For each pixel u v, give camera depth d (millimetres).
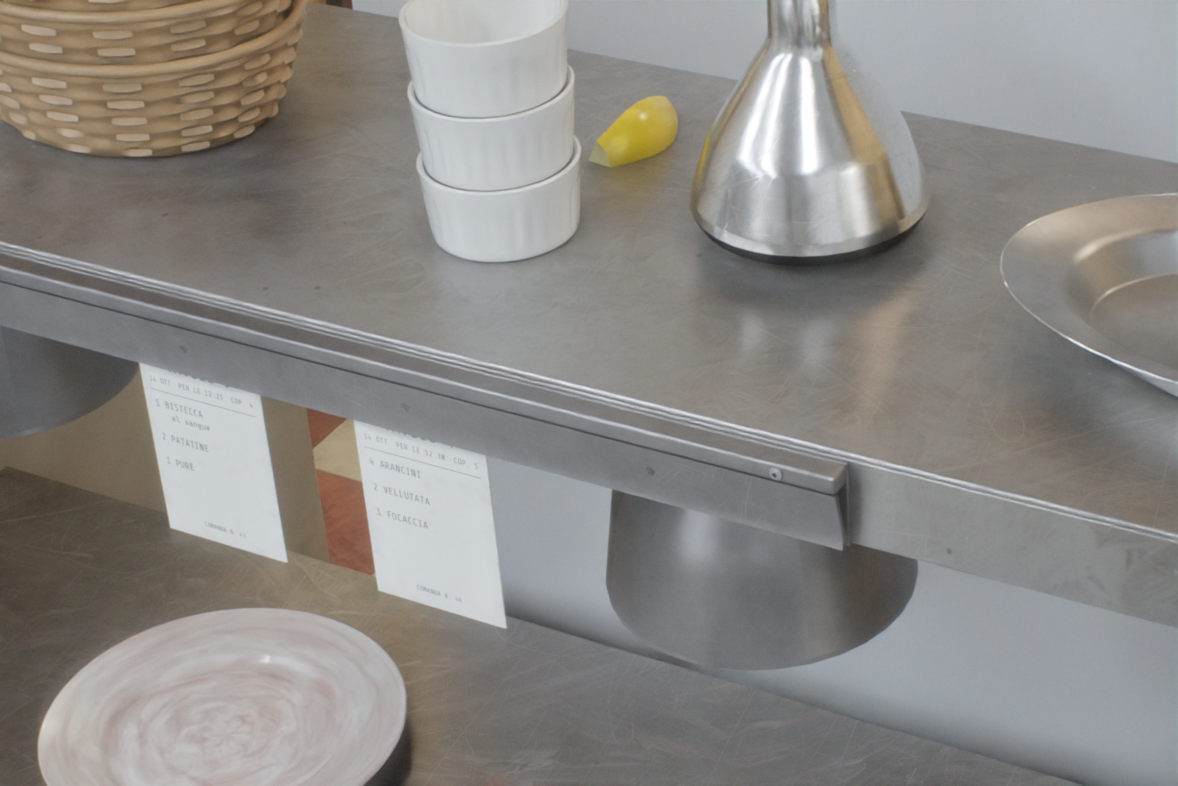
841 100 1399
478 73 1403
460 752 2031
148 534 2295
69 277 1494
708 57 1893
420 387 1390
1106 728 2012
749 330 1387
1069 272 1369
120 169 1587
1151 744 1998
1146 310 1366
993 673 2040
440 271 1460
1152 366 1282
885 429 1304
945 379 1336
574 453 1363
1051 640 1997
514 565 2239
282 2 1577
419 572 1475
